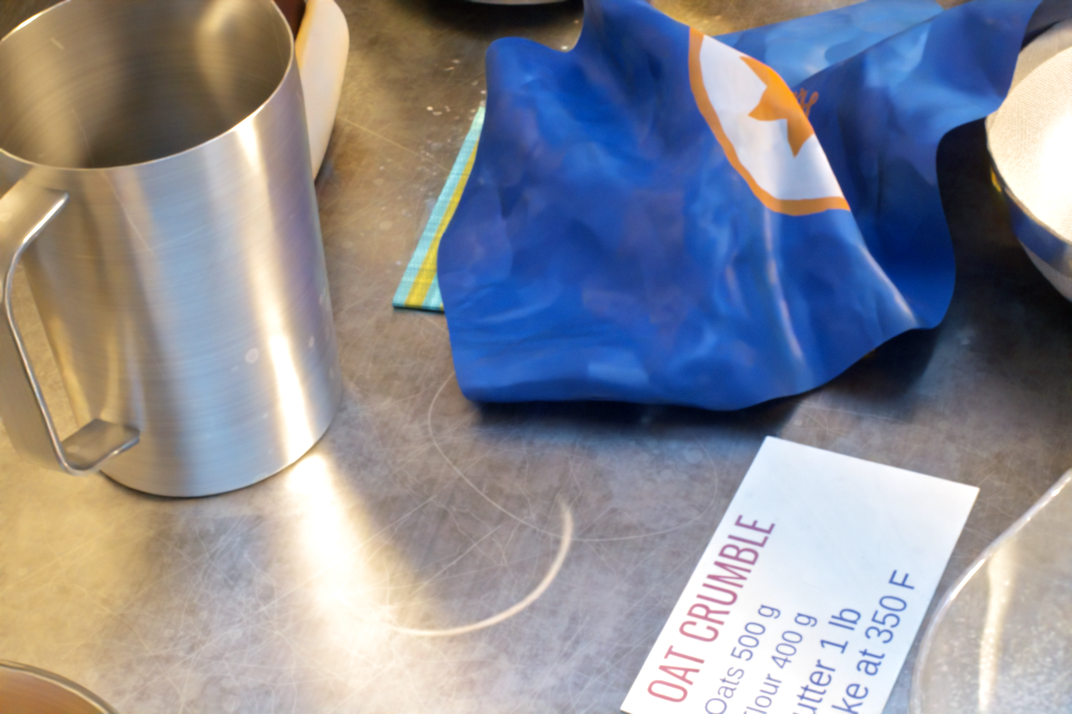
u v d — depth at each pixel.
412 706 0.726
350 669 0.740
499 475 0.800
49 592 0.779
